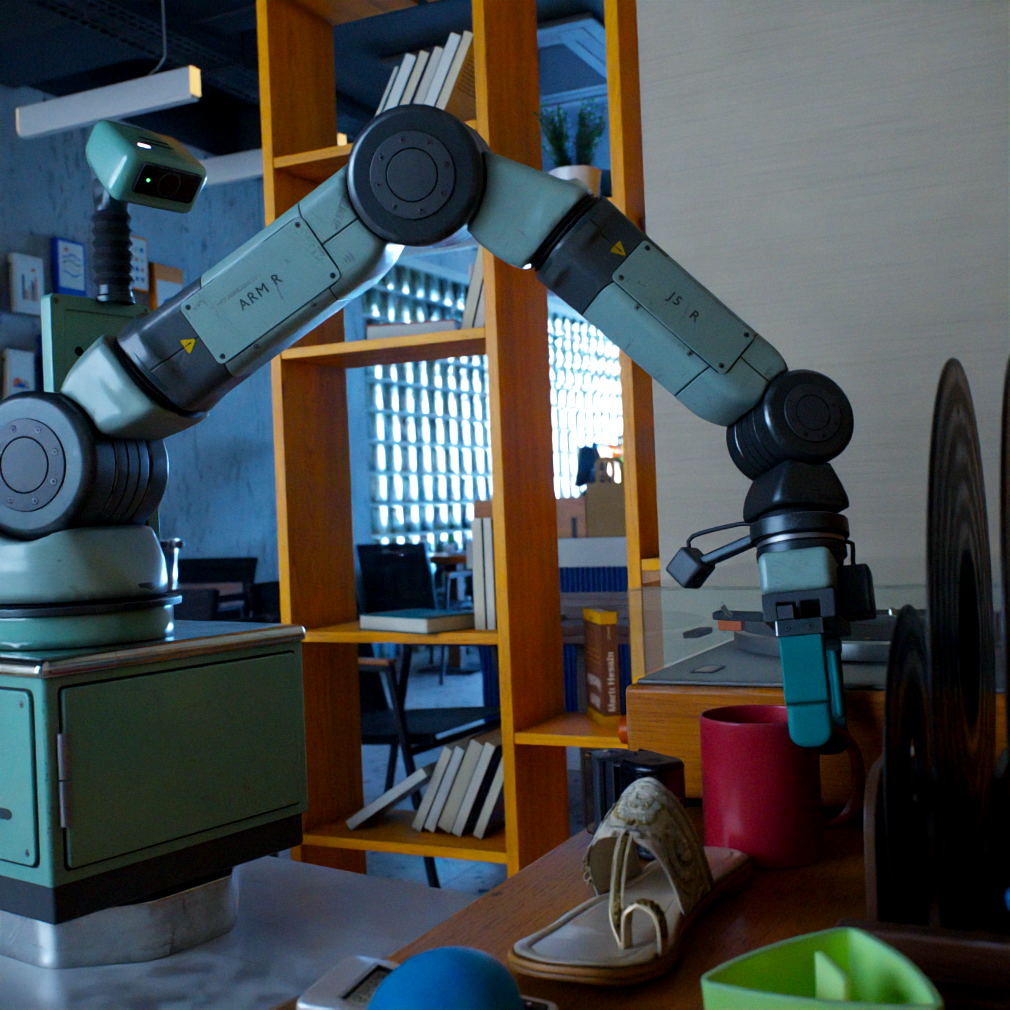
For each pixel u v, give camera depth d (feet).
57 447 3.121
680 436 5.396
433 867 10.394
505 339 7.586
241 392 22.160
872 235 5.037
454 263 29.635
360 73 17.733
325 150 8.003
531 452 7.862
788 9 5.172
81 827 2.941
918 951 1.986
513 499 7.599
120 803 3.030
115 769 3.022
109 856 3.000
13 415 3.164
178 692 3.180
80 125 14.519
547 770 7.890
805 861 2.761
